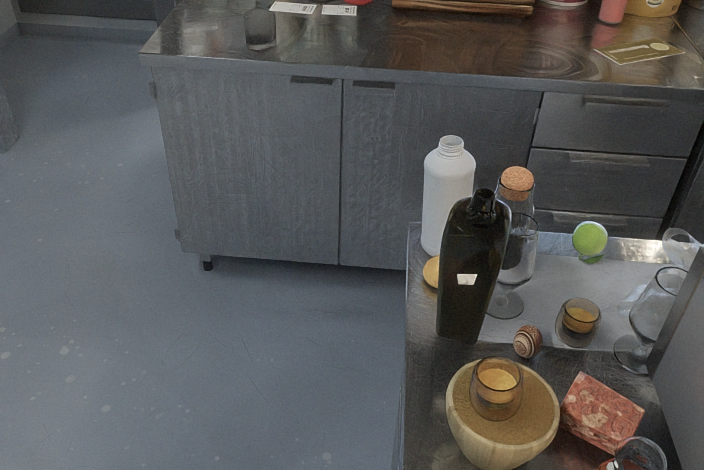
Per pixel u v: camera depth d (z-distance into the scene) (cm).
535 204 209.3
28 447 189.4
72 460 186.6
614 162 194.0
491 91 186.7
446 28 205.4
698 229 208.3
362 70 182.9
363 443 193.4
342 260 231.0
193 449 190.4
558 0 222.7
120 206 278.8
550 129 192.5
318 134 200.3
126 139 320.4
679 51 196.0
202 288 241.8
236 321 229.6
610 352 104.2
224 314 232.0
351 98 191.9
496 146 197.5
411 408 94.9
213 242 231.0
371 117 195.2
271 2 218.5
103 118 335.5
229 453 189.7
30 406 200.2
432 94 188.9
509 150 198.0
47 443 190.5
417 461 88.3
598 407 87.1
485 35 201.9
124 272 247.3
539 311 110.3
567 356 103.3
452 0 211.4
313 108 195.0
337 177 209.5
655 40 202.0
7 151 309.2
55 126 328.1
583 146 195.0
